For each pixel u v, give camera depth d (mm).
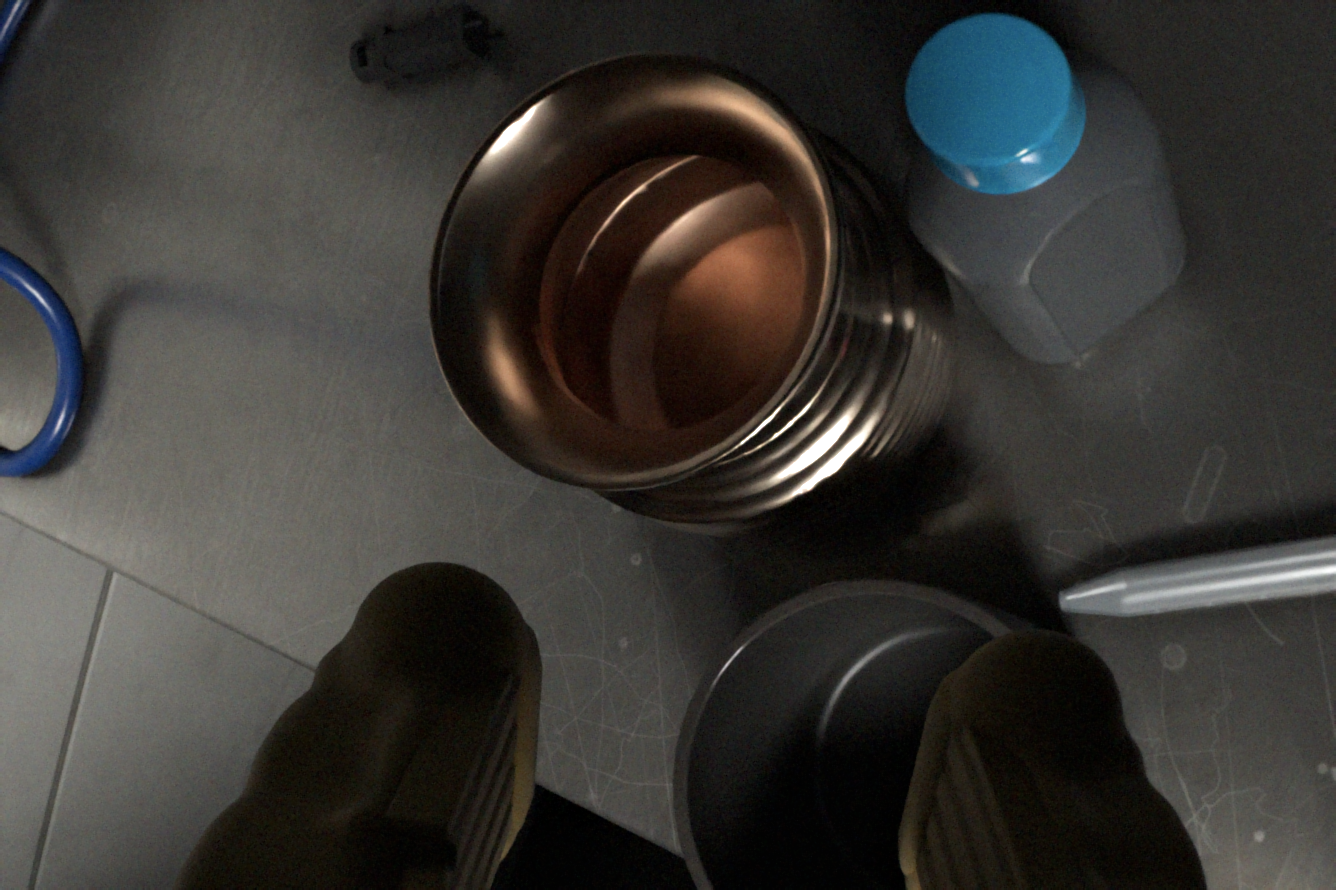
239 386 437
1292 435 282
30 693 710
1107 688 130
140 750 803
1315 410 279
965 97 202
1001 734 130
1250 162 279
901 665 329
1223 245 285
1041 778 125
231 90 431
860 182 273
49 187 478
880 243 271
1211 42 280
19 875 761
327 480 422
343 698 136
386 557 413
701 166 321
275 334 428
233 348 437
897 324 273
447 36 371
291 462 428
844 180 273
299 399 425
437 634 134
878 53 322
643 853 1347
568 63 367
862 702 335
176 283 448
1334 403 277
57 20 472
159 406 456
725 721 294
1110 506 306
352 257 411
